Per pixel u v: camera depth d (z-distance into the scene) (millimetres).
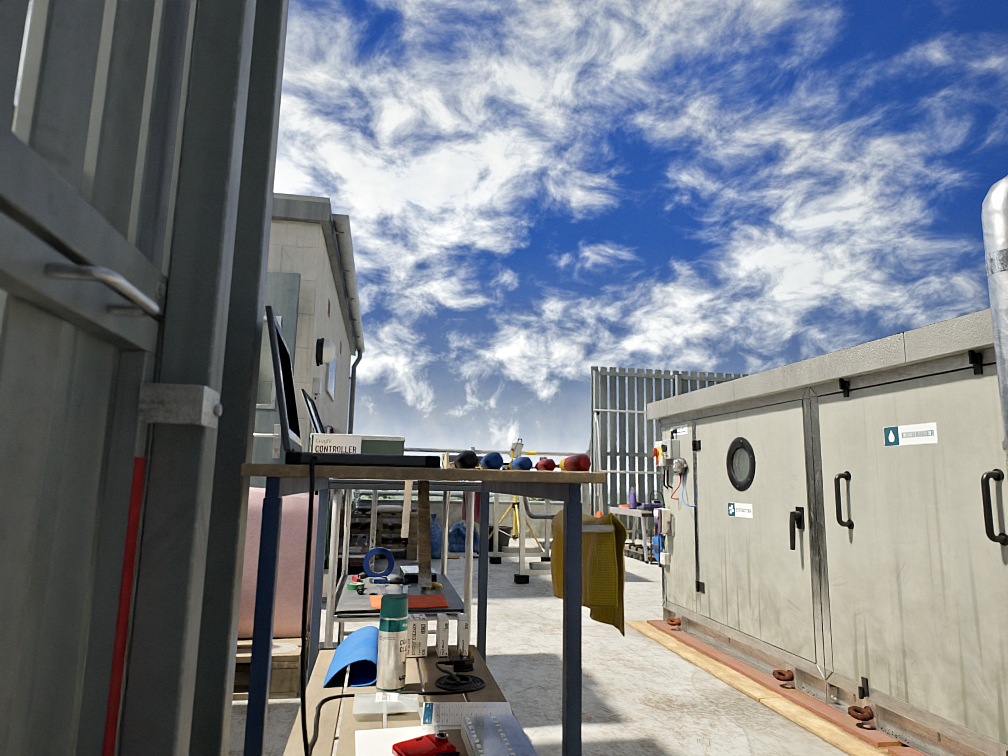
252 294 1037
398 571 5443
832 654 2227
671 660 2861
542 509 9004
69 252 562
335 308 5829
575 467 1057
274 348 964
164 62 829
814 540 2344
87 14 620
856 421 2165
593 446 7872
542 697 2333
